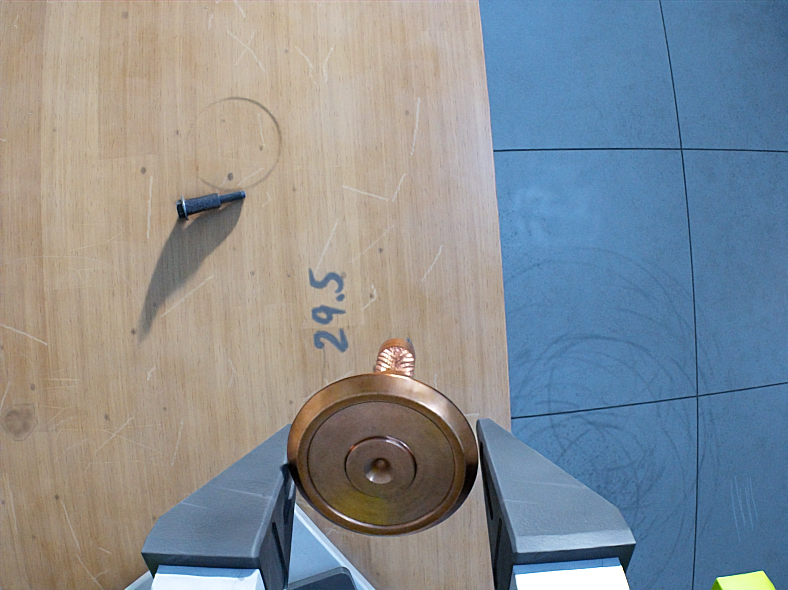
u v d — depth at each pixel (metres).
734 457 1.310
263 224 0.362
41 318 0.351
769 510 1.321
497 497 0.131
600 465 1.282
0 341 0.349
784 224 1.318
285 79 0.363
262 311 0.363
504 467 0.142
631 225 1.284
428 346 0.371
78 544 0.354
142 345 0.357
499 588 0.128
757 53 1.312
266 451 0.156
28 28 0.349
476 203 0.373
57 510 0.353
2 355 0.349
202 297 0.360
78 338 0.354
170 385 0.358
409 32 0.369
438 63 0.370
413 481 0.145
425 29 0.369
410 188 0.369
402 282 0.369
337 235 0.366
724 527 1.311
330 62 0.365
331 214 0.366
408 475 0.143
